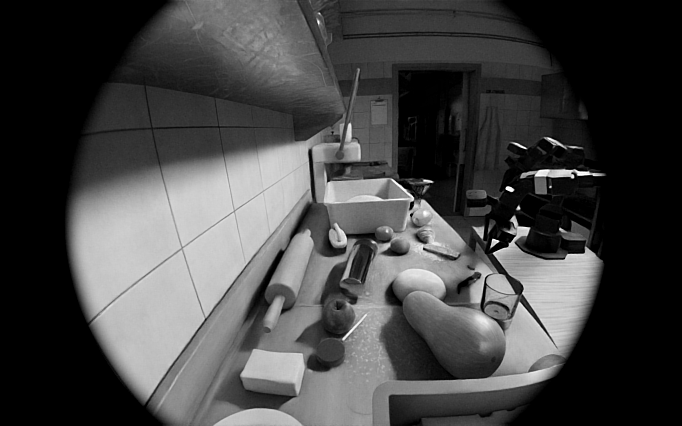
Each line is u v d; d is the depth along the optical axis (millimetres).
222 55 242
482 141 3028
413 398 250
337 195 1320
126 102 277
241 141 629
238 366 430
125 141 282
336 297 616
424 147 9458
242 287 544
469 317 365
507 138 3028
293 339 492
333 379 401
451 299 578
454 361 343
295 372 377
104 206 252
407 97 10176
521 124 2948
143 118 311
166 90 353
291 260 654
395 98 2976
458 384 252
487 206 3366
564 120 2662
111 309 250
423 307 454
